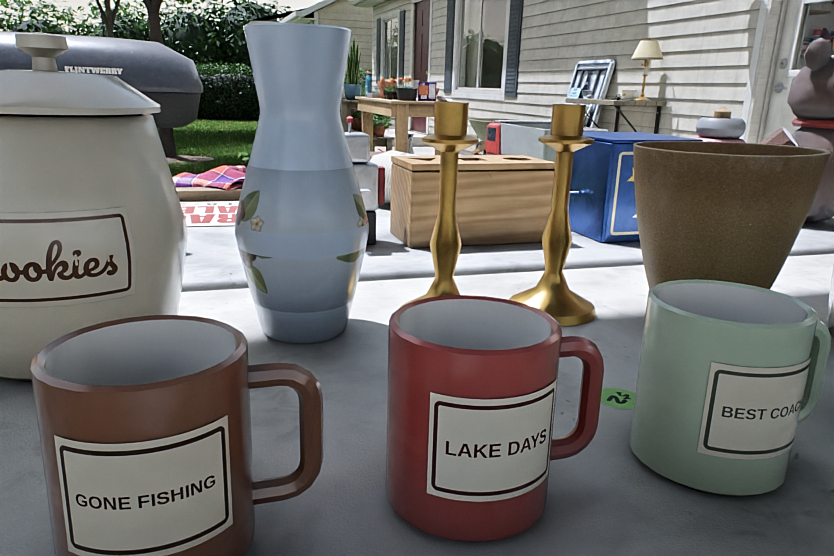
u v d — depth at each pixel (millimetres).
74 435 247
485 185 872
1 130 412
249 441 293
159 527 259
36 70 455
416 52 11426
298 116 494
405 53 11927
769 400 335
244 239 513
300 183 495
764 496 356
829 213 1070
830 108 1025
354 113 6896
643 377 373
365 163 858
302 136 495
